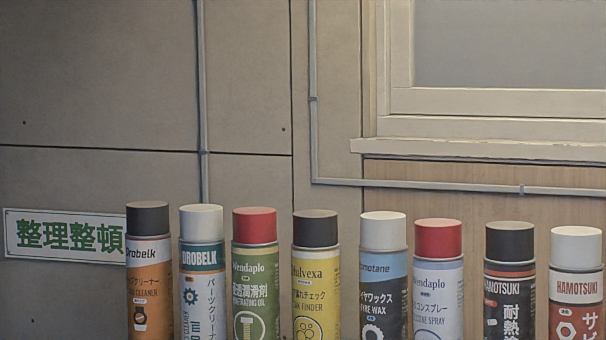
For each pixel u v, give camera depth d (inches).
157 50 77.85
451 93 73.56
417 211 73.21
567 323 63.97
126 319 81.20
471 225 72.17
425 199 72.94
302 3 73.94
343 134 74.09
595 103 70.70
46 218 82.18
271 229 70.98
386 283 68.71
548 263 70.87
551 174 70.15
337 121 74.12
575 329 63.88
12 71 81.77
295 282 70.18
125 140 79.48
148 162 79.14
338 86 73.81
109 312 81.59
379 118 74.50
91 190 80.88
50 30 80.36
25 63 81.34
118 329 81.51
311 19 73.68
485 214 71.79
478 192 71.77
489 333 66.21
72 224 81.54
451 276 66.42
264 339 71.35
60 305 82.85
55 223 81.98
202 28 76.28
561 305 64.03
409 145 72.69
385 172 73.60
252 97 75.98
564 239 63.60
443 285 66.36
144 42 78.09
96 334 82.15
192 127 77.68
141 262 73.45
